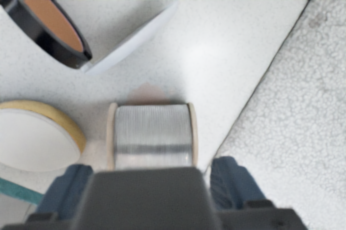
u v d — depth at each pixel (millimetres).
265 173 257
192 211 64
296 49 228
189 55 229
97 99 234
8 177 248
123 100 236
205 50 229
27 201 1199
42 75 226
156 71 231
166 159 193
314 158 256
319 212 273
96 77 229
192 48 227
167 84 234
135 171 82
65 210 113
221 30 225
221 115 245
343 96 241
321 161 257
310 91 238
